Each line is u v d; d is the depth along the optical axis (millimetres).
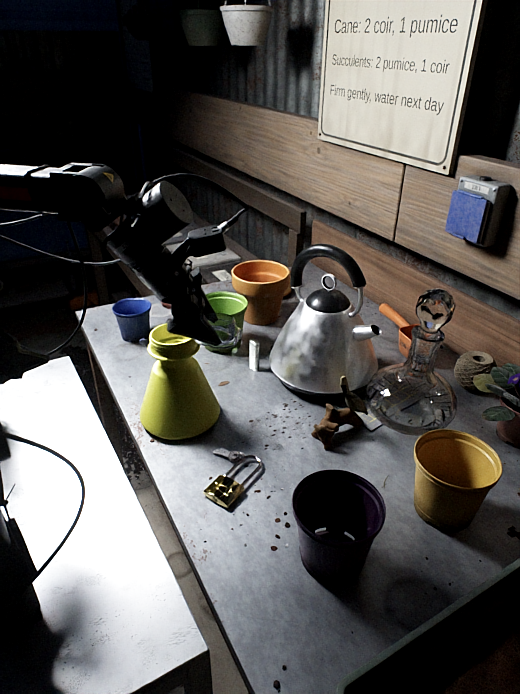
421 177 1156
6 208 652
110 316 1301
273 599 650
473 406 992
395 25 1098
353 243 1394
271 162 1736
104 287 2857
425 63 1052
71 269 3216
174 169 2959
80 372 2589
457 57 982
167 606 617
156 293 695
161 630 592
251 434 919
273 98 1839
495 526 749
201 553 707
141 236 637
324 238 1513
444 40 999
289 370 992
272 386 1045
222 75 2119
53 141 3178
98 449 850
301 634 612
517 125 1030
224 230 683
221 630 663
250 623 623
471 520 736
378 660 540
